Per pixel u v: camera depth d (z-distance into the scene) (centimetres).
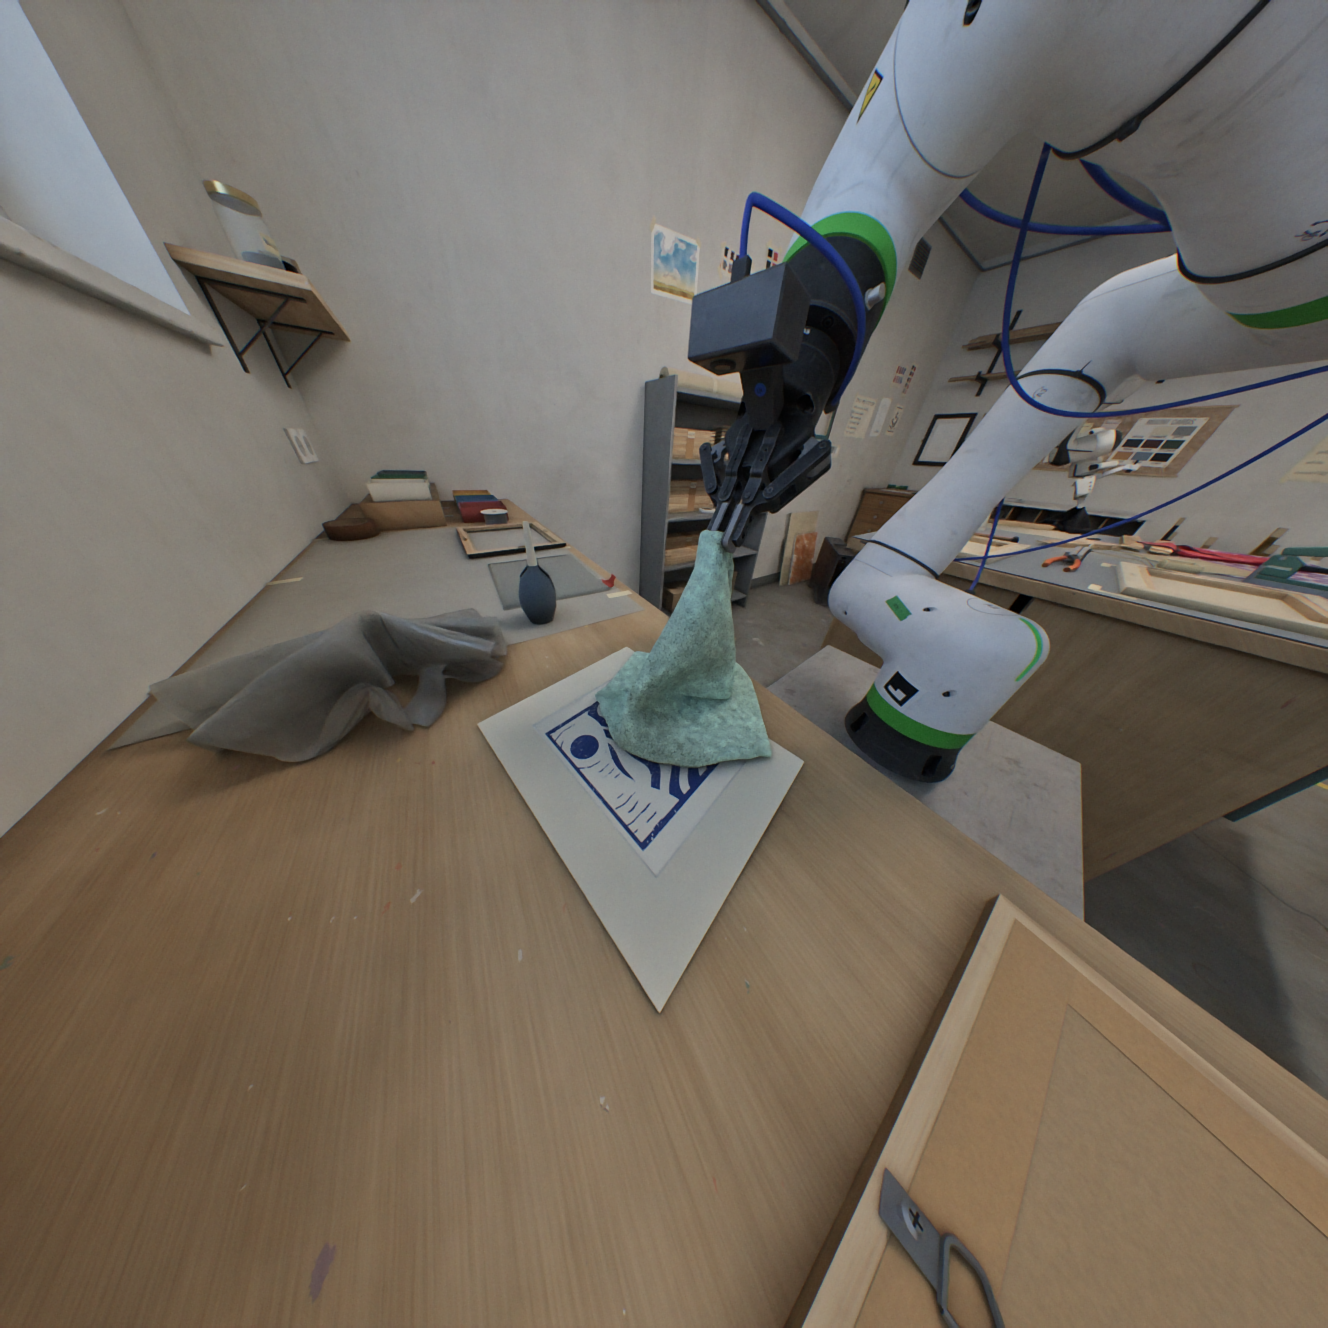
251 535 55.5
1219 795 66.8
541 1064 13.8
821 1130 12.8
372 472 120.3
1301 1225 11.0
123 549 33.5
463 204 102.7
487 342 121.3
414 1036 14.3
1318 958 86.2
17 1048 13.5
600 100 108.6
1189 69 15.7
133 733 27.4
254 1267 10.2
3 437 26.6
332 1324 9.6
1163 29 14.8
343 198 90.4
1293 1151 12.1
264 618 45.1
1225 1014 76.3
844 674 66.4
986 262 269.3
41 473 28.4
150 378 43.9
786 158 149.0
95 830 20.9
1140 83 16.2
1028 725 88.8
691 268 148.2
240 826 21.5
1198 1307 9.8
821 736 31.0
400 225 97.9
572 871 19.9
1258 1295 10.0
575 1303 10.0
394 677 35.5
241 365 69.8
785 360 20.2
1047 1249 10.4
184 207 66.1
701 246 146.4
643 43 108.0
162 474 41.1
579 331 135.7
